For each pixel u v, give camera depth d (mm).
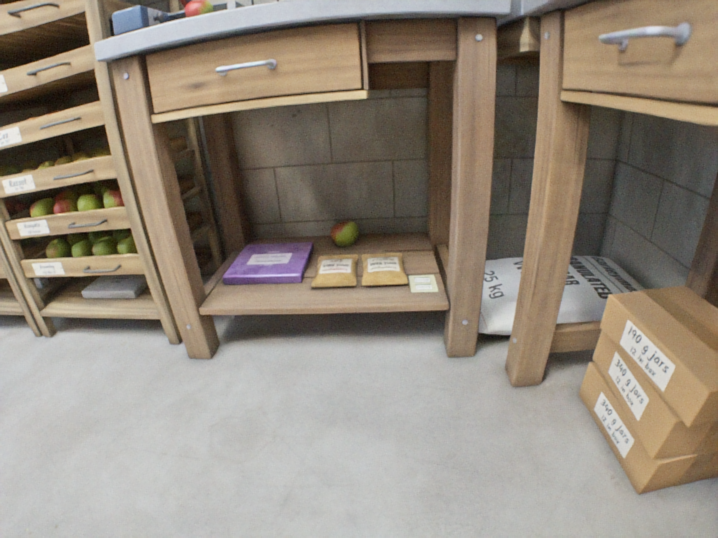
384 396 934
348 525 630
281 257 1231
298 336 1188
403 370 1017
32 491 652
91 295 1233
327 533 617
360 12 653
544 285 783
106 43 681
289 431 847
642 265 1184
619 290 1071
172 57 730
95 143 1375
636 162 1176
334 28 699
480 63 708
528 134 1293
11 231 1027
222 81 753
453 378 973
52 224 1008
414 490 690
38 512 610
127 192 943
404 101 1272
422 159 1361
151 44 685
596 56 465
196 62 735
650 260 1136
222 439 827
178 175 1429
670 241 1024
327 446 804
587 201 1388
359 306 995
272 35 708
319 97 767
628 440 644
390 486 703
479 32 680
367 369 1031
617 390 702
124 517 624
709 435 517
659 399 555
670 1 306
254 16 661
